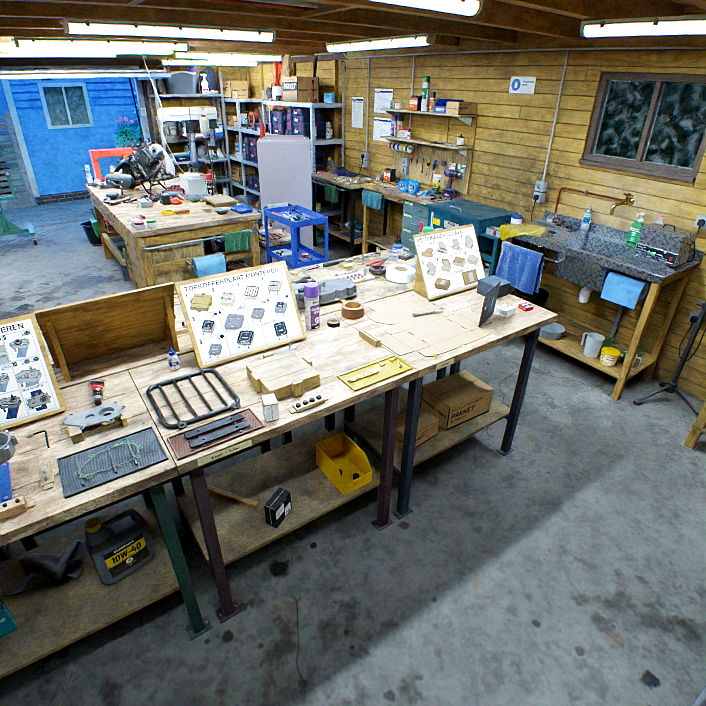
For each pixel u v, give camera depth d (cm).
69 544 173.5
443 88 415.5
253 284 180.7
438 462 255.5
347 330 199.5
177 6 215.4
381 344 189.4
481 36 325.4
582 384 325.2
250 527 183.4
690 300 299.6
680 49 263.2
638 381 329.7
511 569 198.4
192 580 191.1
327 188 508.8
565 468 252.5
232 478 206.2
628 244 312.9
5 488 117.4
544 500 232.5
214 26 278.2
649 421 289.4
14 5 221.5
